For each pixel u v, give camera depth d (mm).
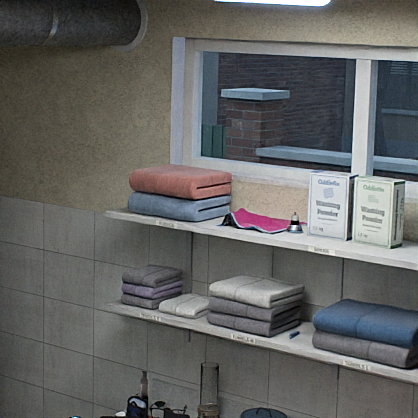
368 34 3717
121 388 4586
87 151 4552
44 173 4717
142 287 4083
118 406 4608
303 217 3954
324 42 3822
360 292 3847
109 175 4494
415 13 3606
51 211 4717
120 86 4405
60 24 3928
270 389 4127
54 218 4711
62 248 4702
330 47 3901
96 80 4478
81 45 4506
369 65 3817
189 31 4168
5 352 4995
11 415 5018
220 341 4244
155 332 4439
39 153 4722
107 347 4608
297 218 3767
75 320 4704
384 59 3780
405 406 3791
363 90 3842
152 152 4343
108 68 4432
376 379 3848
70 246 4672
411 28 3620
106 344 4610
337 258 3872
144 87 4331
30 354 4897
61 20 3926
